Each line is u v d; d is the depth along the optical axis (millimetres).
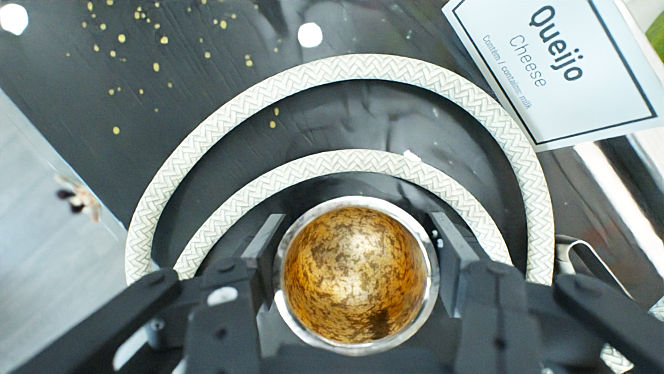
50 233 1079
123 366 71
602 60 86
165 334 74
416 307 99
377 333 103
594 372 64
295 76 113
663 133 121
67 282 1104
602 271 121
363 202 93
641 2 188
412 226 93
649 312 56
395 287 117
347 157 116
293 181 120
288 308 97
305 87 117
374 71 113
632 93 85
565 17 87
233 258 84
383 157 117
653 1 190
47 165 1046
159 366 71
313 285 120
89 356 53
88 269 1095
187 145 117
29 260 1095
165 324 73
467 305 54
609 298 60
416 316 97
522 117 118
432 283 95
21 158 1044
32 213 1071
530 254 125
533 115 114
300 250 117
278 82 113
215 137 119
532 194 119
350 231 125
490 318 51
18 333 1136
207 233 122
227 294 68
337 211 117
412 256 109
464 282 77
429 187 120
